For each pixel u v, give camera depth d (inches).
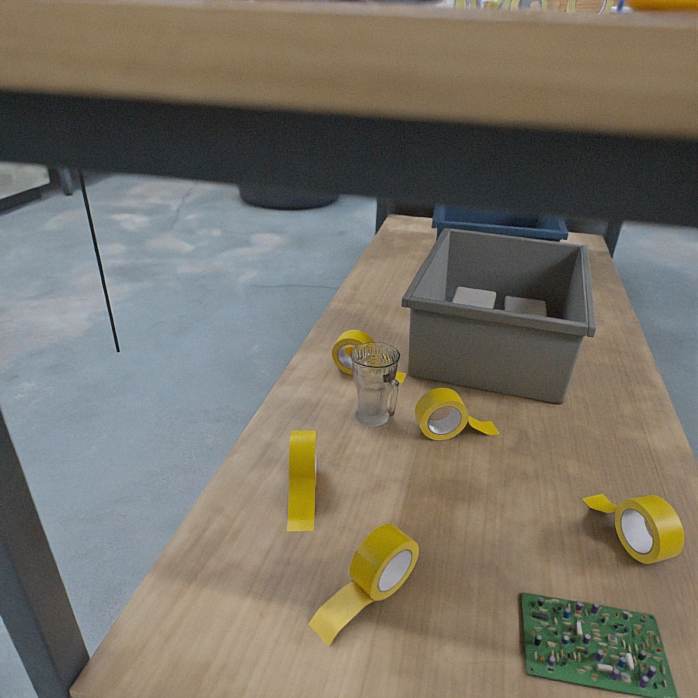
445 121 9.24
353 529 29.74
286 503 31.16
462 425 36.12
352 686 22.73
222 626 24.76
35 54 7.95
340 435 36.43
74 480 43.44
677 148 8.70
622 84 6.60
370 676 23.10
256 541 28.83
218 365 58.44
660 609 26.28
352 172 9.97
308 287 76.22
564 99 6.81
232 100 7.67
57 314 66.87
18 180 99.00
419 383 42.03
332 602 25.29
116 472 44.36
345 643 24.29
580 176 9.20
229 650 23.83
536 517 30.94
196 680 22.71
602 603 26.45
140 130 10.45
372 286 57.09
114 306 69.22
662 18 6.25
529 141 9.11
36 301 69.62
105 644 23.86
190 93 7.75
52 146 11.00
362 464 34.13
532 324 37.21
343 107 7.40
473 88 6.96
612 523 30.77
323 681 22.86
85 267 79.34
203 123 10.13
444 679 23.11
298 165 10.12
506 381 40.55
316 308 70.78
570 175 9.22
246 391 54.58
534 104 6.90
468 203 9.80
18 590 19.12
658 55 6.39
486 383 41.12
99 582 35.78
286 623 24.99
